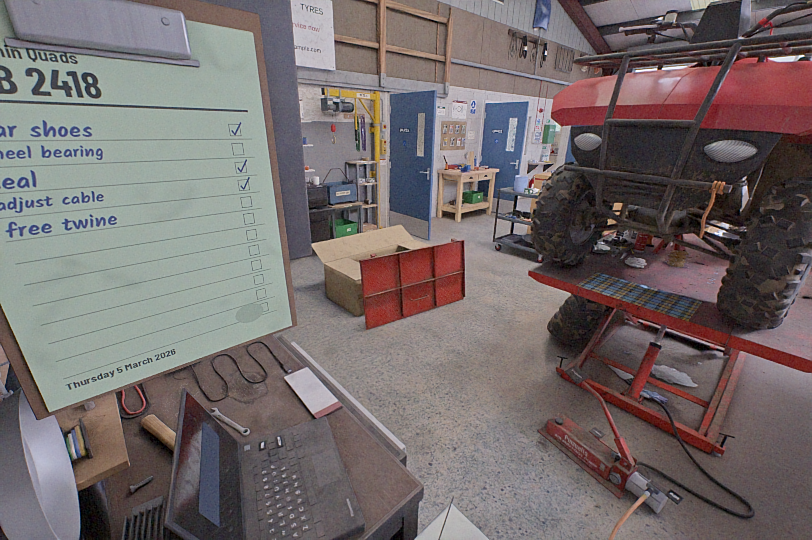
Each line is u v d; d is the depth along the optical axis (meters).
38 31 0.226
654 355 2.208
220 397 0.981
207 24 0.292
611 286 1.891
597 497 1.669
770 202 1.290
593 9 8.246
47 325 0.273
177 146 0.299
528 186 8.920
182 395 0.691
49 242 0.262
